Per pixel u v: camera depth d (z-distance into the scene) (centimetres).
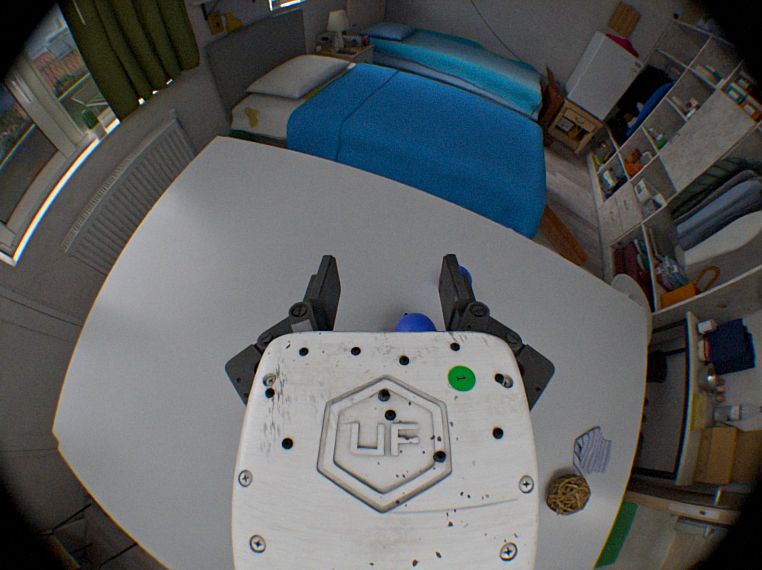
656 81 105.1
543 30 144.3
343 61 129.9
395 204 60.9
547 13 125.8
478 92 178.6
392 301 51.7
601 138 200.7
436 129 113.5
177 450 35.4
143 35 39.2
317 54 153.3
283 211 57.7
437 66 174.0
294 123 112.1
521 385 7.5
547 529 33.6
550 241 163.7
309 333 9.3
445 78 179.9
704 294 63.2
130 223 83.5
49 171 41.5
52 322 55.6
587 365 49.3
